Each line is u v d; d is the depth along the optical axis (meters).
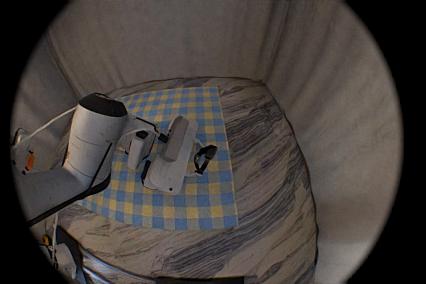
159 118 0.524
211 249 0.272
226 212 0.336
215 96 0.607
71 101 0.544
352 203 0.139
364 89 0.098
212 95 0.611
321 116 0.312
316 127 0.348
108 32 0.311
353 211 0.122
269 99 0.627
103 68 0.505
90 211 0.282
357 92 0.129
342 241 0.109
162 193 0.361
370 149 0.102
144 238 0.275
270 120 0.539
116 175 0.375
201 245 0.280
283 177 0.394
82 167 0.108
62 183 0.066
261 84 0.710
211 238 0.293
